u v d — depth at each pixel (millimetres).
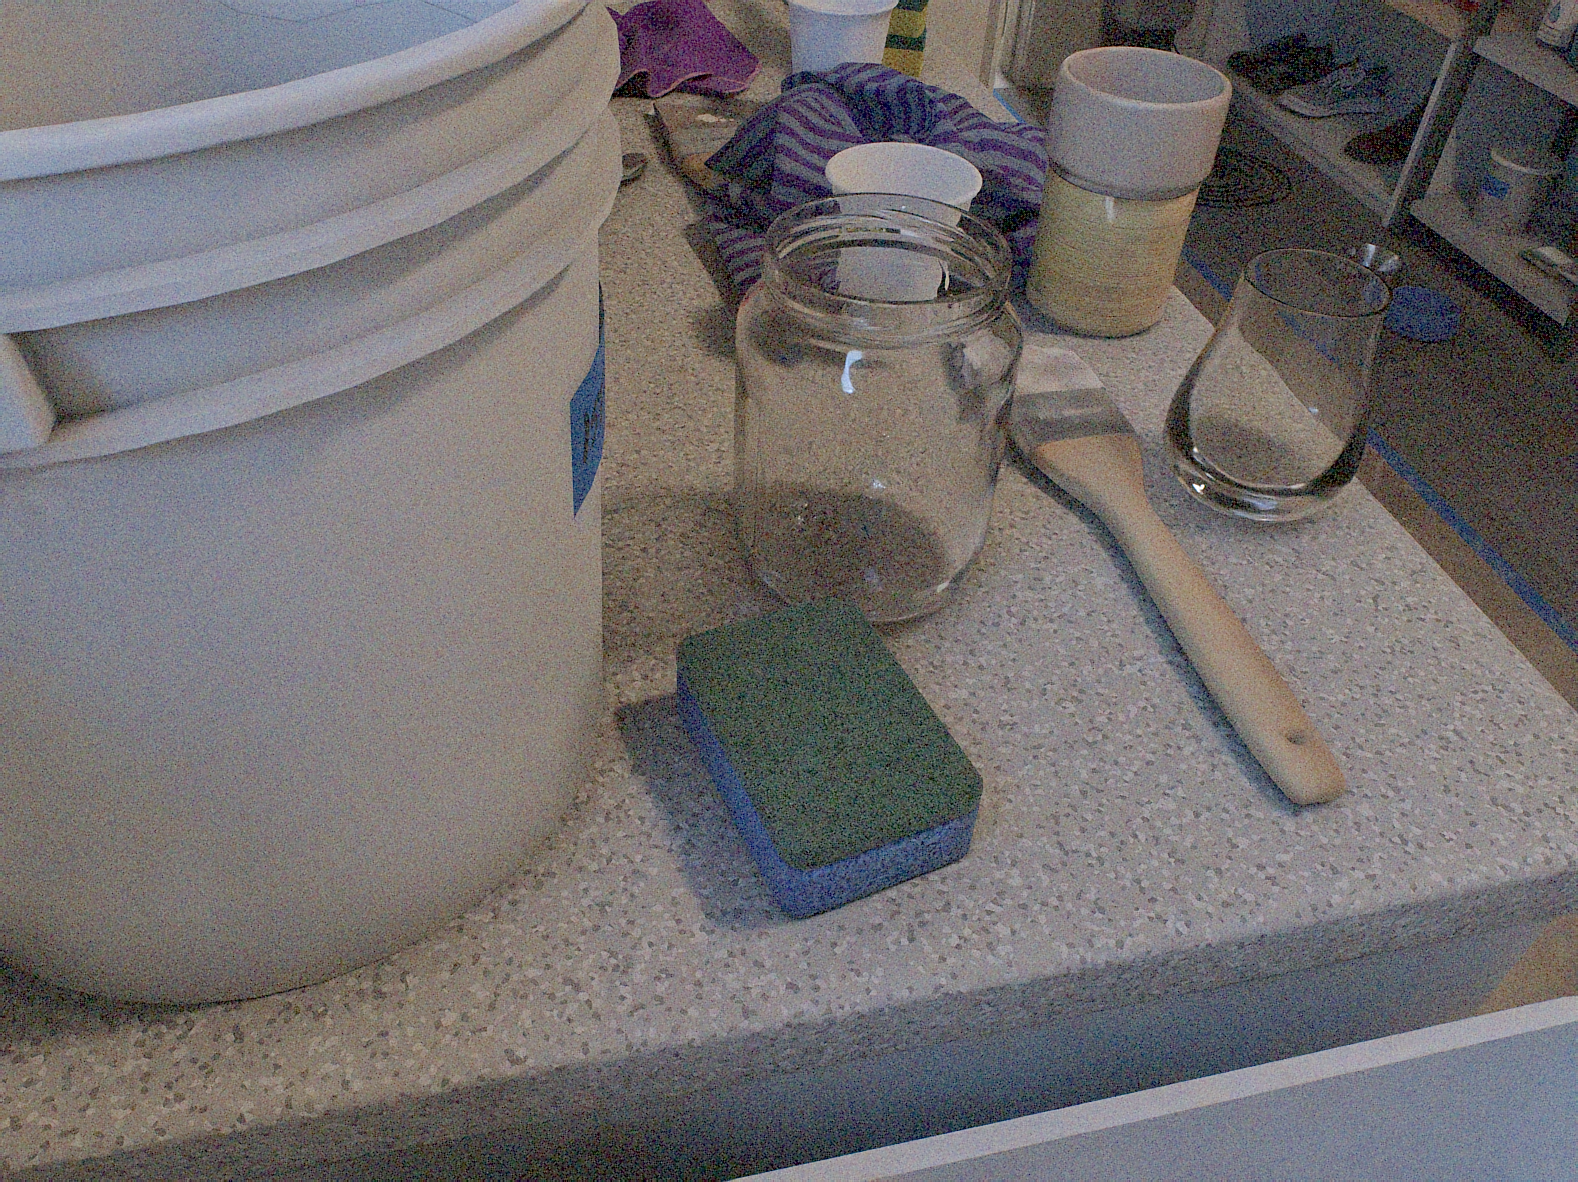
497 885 358
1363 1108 385
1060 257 598
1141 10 3213
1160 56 587
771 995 337
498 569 287
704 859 370
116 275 187
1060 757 406
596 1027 328
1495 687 439
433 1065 318
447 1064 319
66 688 238
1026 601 464
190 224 189
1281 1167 399
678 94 842
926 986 343
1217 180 3045
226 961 315
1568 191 2818
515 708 322
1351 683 438
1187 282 2625
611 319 609
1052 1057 400
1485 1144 429
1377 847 384
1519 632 1826
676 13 889
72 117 369
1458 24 2581
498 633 299
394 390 233
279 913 307
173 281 188
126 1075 313
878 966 345
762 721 370
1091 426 529
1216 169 3063
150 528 219
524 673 318
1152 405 570
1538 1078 402
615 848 372
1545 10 2693
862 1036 350
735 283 620
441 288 230
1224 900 367
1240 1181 399
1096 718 420
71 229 180
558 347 276
